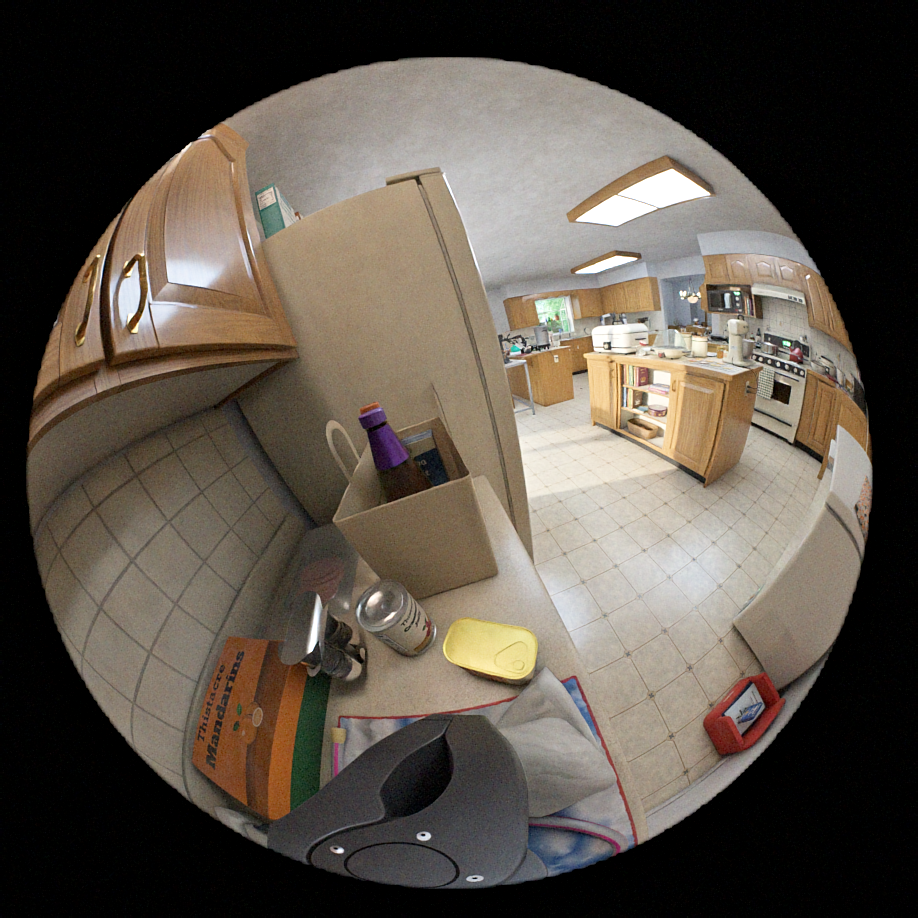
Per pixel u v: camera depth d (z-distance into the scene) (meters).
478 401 0.585
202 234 0.107
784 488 0.692
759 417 1.203
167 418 0.247
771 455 0.957
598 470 1.809
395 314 0.454
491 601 0.322
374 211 0.316
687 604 0.698
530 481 1.998
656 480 1.450
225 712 0.125
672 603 0.748
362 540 0.278
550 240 1.870
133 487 0.181
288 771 0.088
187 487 0.306
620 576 1.005
